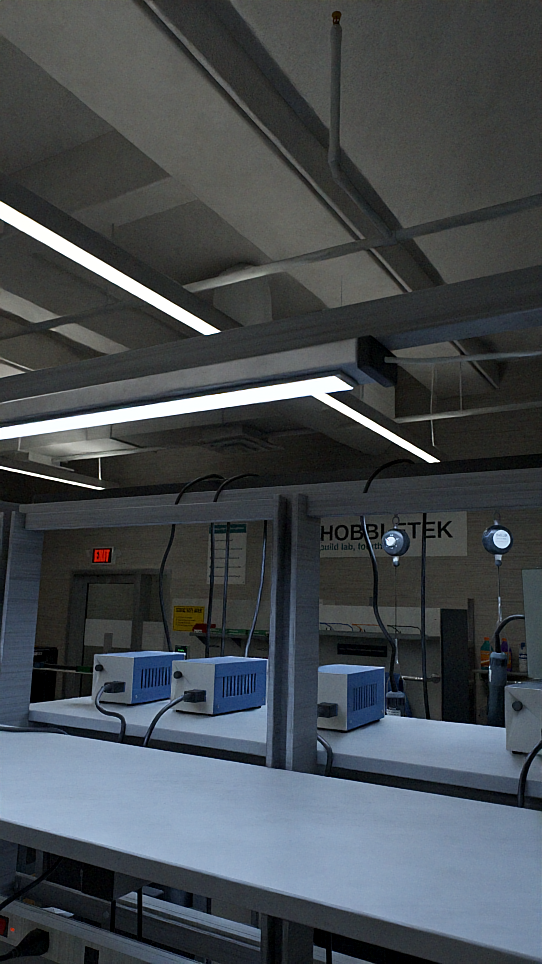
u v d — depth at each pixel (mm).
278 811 738
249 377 576
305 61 2790
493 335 5493
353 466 6658
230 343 605
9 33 2373
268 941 908
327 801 781
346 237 3617
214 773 896
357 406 4005
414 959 1083
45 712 1259
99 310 3475
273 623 973
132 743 1205
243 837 652
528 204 2461
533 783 840
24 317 5702
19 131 3439
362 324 542
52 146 3546
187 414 5895
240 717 1255
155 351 647
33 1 2243
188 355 626
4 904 1000
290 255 3818
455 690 3888
